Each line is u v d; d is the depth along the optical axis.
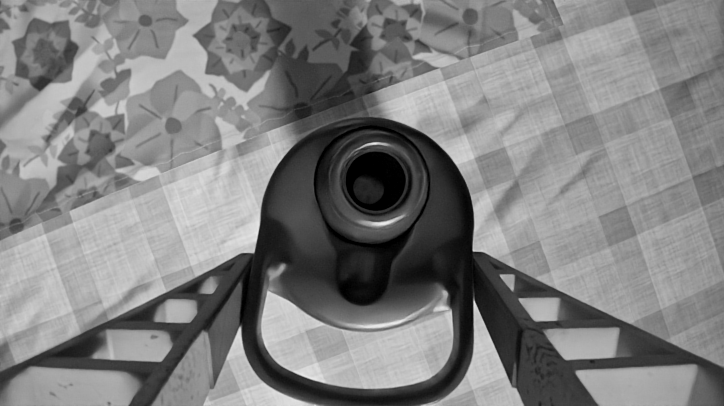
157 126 0.365
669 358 0.081
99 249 0.364
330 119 0.369
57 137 0.363
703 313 0.375
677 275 0.375
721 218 0.376
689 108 0.377
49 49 0.363
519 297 0.110
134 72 0.365
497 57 0.373
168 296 0.111
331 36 0.369
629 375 0.079
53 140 0.363
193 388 0.089
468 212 0.136
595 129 0.374
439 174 0.135
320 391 0.117
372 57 0.370
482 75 0.372
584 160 0.374
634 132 0.375
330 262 0.133
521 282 0.122
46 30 0.363
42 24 0.363
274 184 0.135
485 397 0.370
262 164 0.367
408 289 0.134
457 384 0.118
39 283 0.362
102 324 0.096
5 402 0.075
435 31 0.371
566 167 0.373
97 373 0.080
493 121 0.372
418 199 0.113
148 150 0.365
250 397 0.366
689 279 0.375
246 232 0.367
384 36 0.370
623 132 0.375
